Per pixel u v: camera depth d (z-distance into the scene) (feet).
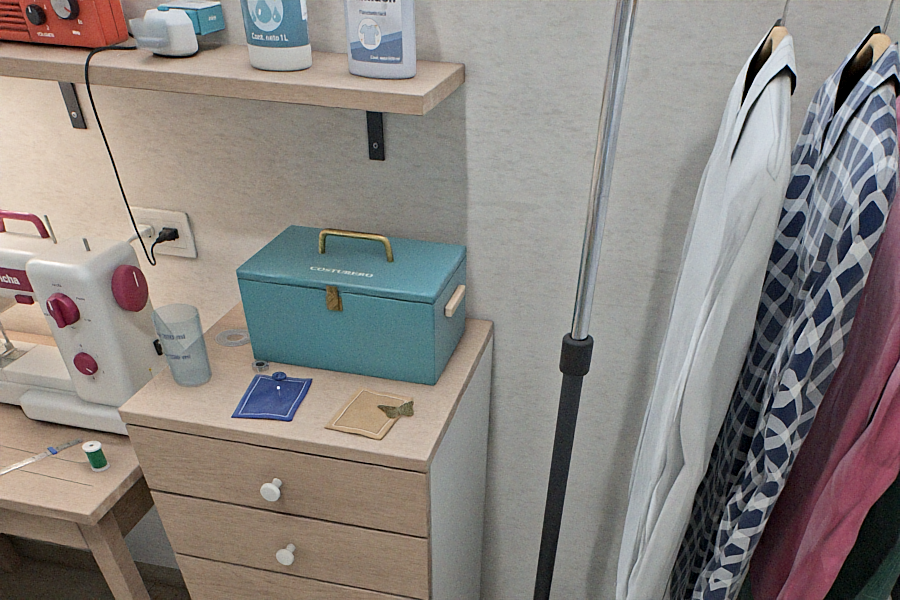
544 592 4.054
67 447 3.900
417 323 3.264
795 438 2.304
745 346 2.155
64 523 3.737
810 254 2.237
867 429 2.259
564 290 3.822
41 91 3.706
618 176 3.382
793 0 2.812
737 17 2.885
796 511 2.813
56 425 4.054
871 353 2.342
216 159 3.749
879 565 2.818
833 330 2.027
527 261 3.758
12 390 4.051
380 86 2.789
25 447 3.893
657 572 2.750
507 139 3.378
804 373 2.078
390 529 3.386
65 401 3.922
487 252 3.772
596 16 2.983
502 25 3.076
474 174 3.518
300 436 3.133
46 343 4.735
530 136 3.347
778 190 1.856
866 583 2.777
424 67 3.095
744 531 2.520
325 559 3.645
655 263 3.621
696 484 2.428
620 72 2.290
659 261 3.609
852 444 2.416
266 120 3.559
